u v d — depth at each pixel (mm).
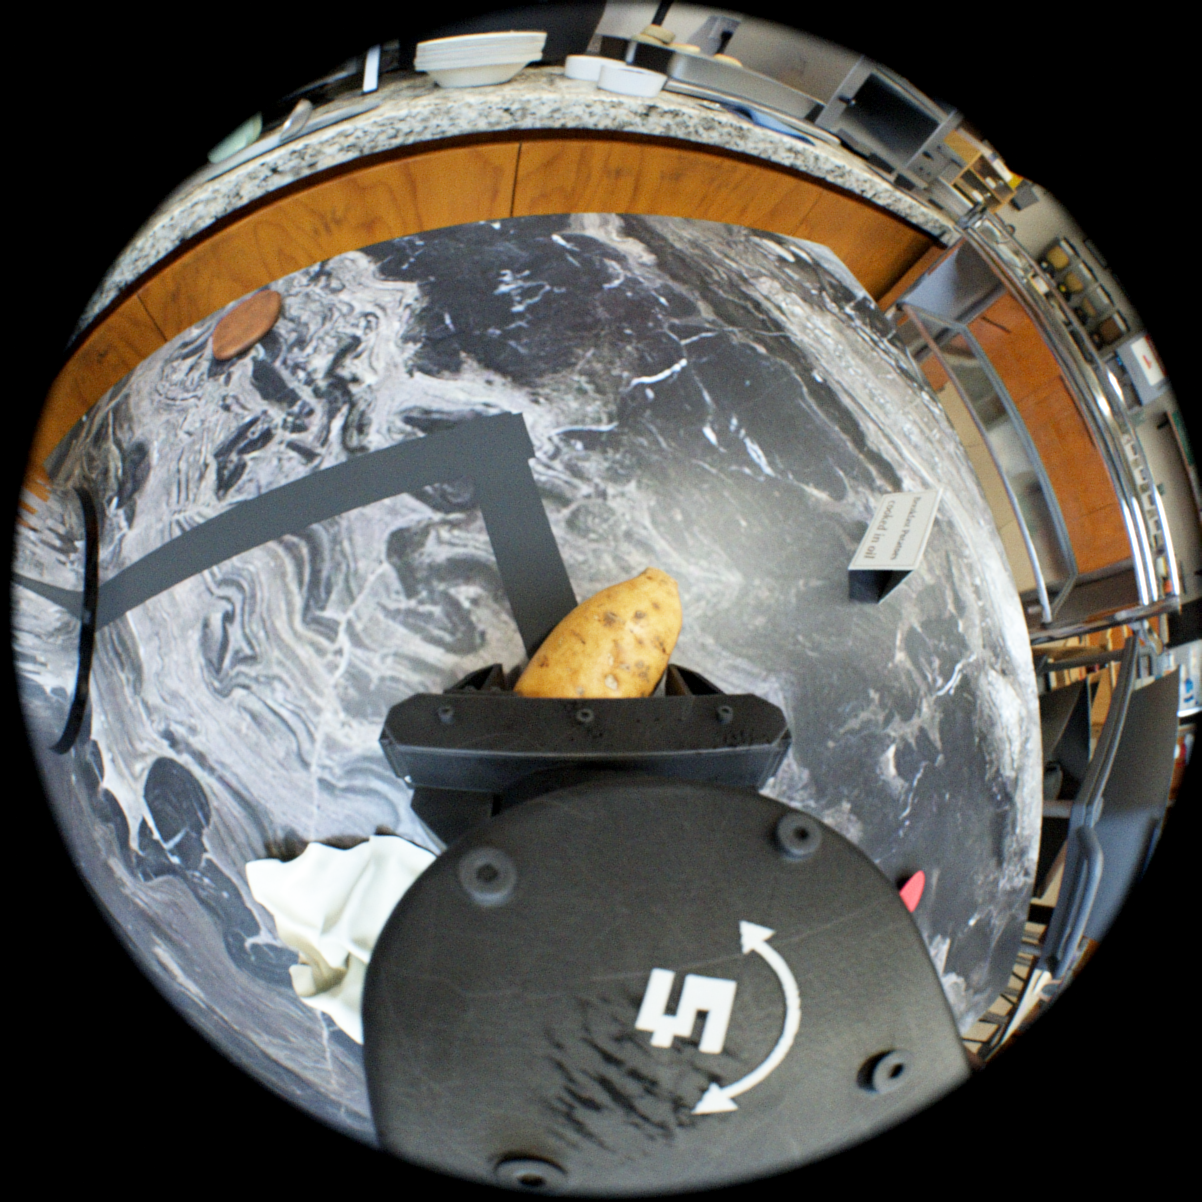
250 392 203
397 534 212
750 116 288
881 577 277
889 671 263
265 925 143
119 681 144
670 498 249
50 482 85
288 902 152
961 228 395
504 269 264
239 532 189
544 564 225
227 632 178
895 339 364
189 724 160
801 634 251
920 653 274
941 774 260
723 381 279
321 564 199
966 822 260
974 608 302
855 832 234
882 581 276
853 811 237
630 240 300
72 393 148
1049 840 524
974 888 252
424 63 133
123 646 150
